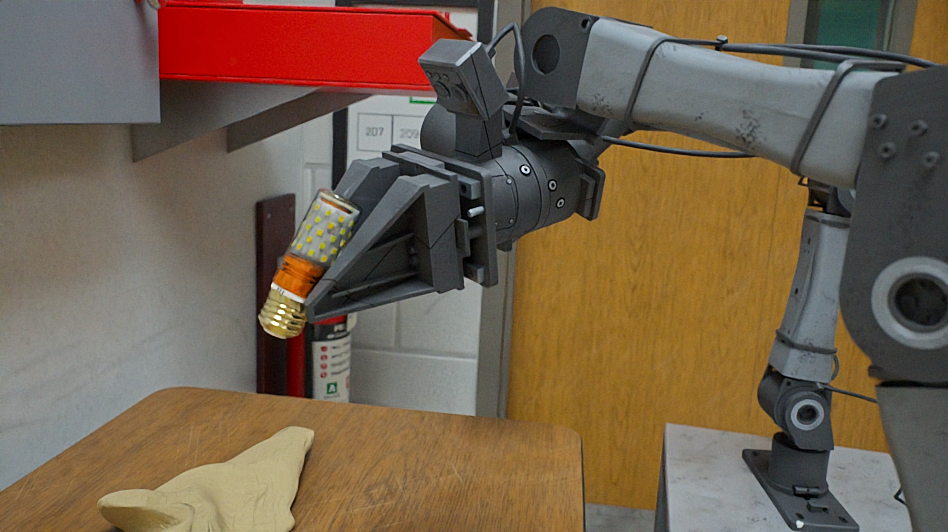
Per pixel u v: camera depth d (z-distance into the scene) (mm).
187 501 666
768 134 353
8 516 700
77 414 924
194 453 844
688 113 385
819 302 841
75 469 794
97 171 928
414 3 1520
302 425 932
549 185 481
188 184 1153
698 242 1656
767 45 428
